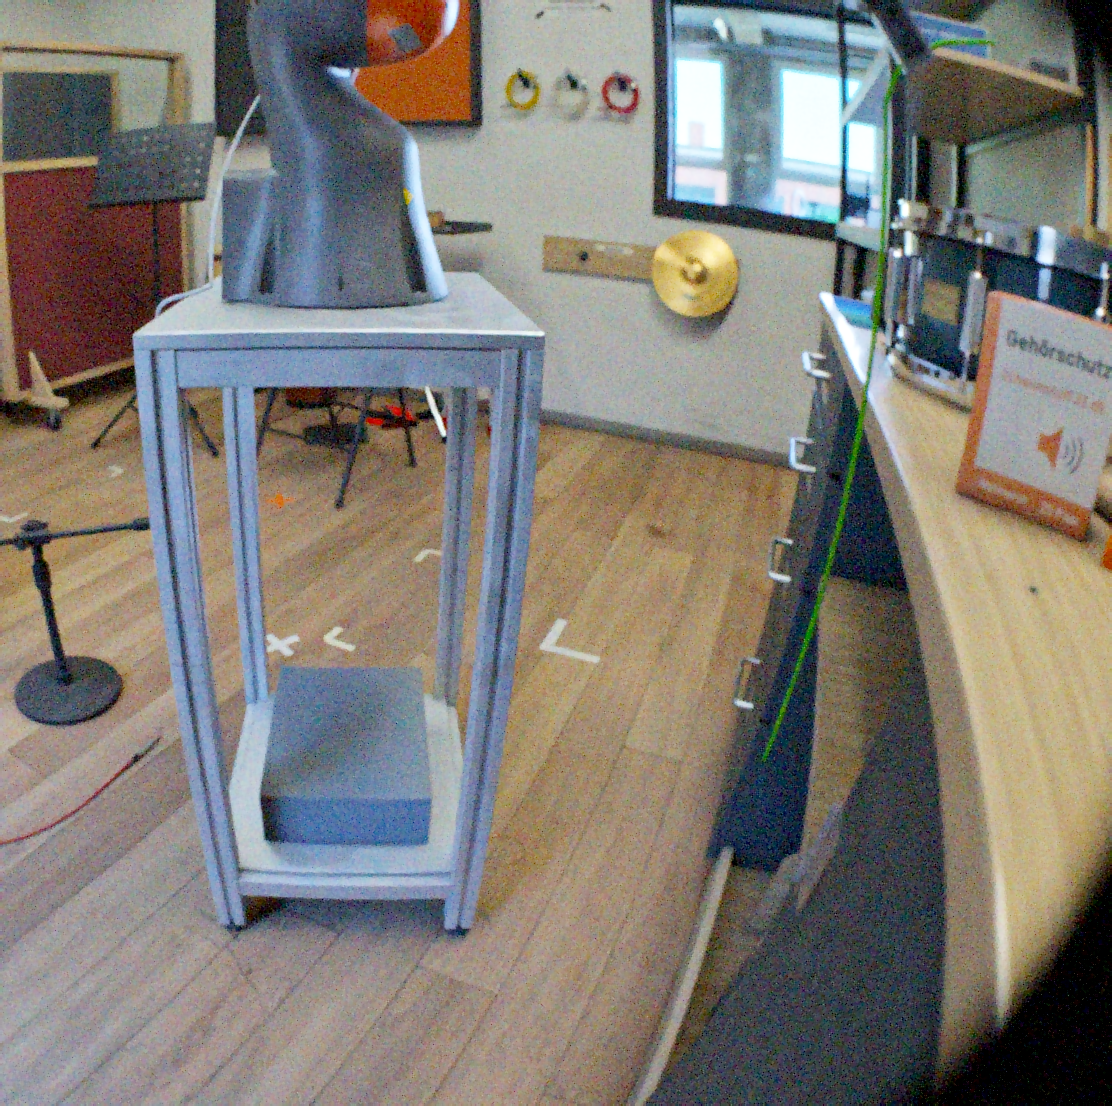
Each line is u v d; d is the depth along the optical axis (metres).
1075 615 0.199
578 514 2.469
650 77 2.633
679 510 2.484
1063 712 0.152
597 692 1.591
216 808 0.915
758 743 0.914
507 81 2.893
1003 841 0.117
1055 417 0.262
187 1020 0.860
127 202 2.733
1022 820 0.121
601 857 1.148
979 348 0.448
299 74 0.769
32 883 1.075
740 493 2.613
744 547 2.210
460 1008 0.886
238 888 0.980
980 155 1.599
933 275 0.508
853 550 0.777
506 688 0.833
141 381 0.715
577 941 0.985
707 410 2.976
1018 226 0.393
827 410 0.883
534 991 0.904
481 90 3.006
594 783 1.324
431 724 1.294
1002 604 0.216
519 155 3.042
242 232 0.836
